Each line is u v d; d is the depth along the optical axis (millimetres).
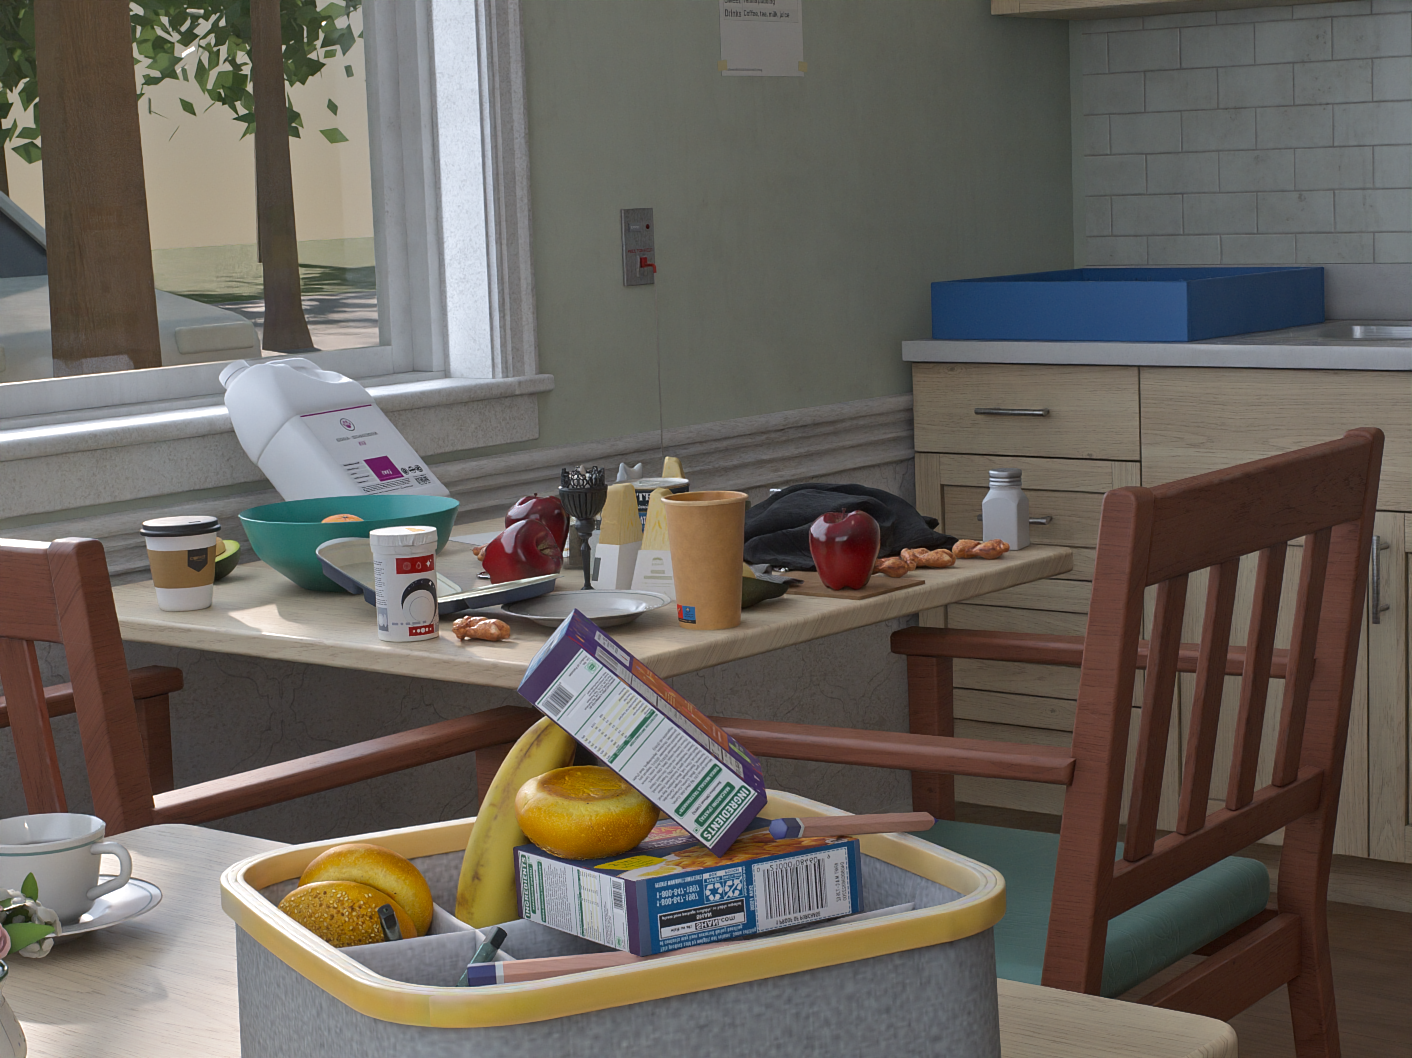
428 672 2641
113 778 2235
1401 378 4004
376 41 3773
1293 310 4535
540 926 1362
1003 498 3184
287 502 3198
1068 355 4340
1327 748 2759
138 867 1829
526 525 3004
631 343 4038
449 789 3775
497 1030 1141
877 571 3002
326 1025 1218
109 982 1561
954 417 4527
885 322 4558
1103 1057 1365
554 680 1285
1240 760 2584
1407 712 4078
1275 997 3792
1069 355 4338
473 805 3816
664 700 1340
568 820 1295
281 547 3014
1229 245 4815
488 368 3805
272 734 3506
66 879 1633
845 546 2879
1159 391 4270
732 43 4188
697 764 1289
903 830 1379
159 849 1878
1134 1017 1427
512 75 3775
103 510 3272
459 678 2615
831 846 1309
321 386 3374
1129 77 4899
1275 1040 3606
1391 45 4569
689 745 1288
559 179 3891
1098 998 1463
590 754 3137
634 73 4010
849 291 4471
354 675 3618
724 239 4201
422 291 3837
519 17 3772
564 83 3888
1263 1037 3621
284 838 3533
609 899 1275
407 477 3346
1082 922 2346
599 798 1307
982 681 4560
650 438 4043
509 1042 1143
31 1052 1435
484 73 3748
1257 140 4753
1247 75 4748
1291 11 4678
